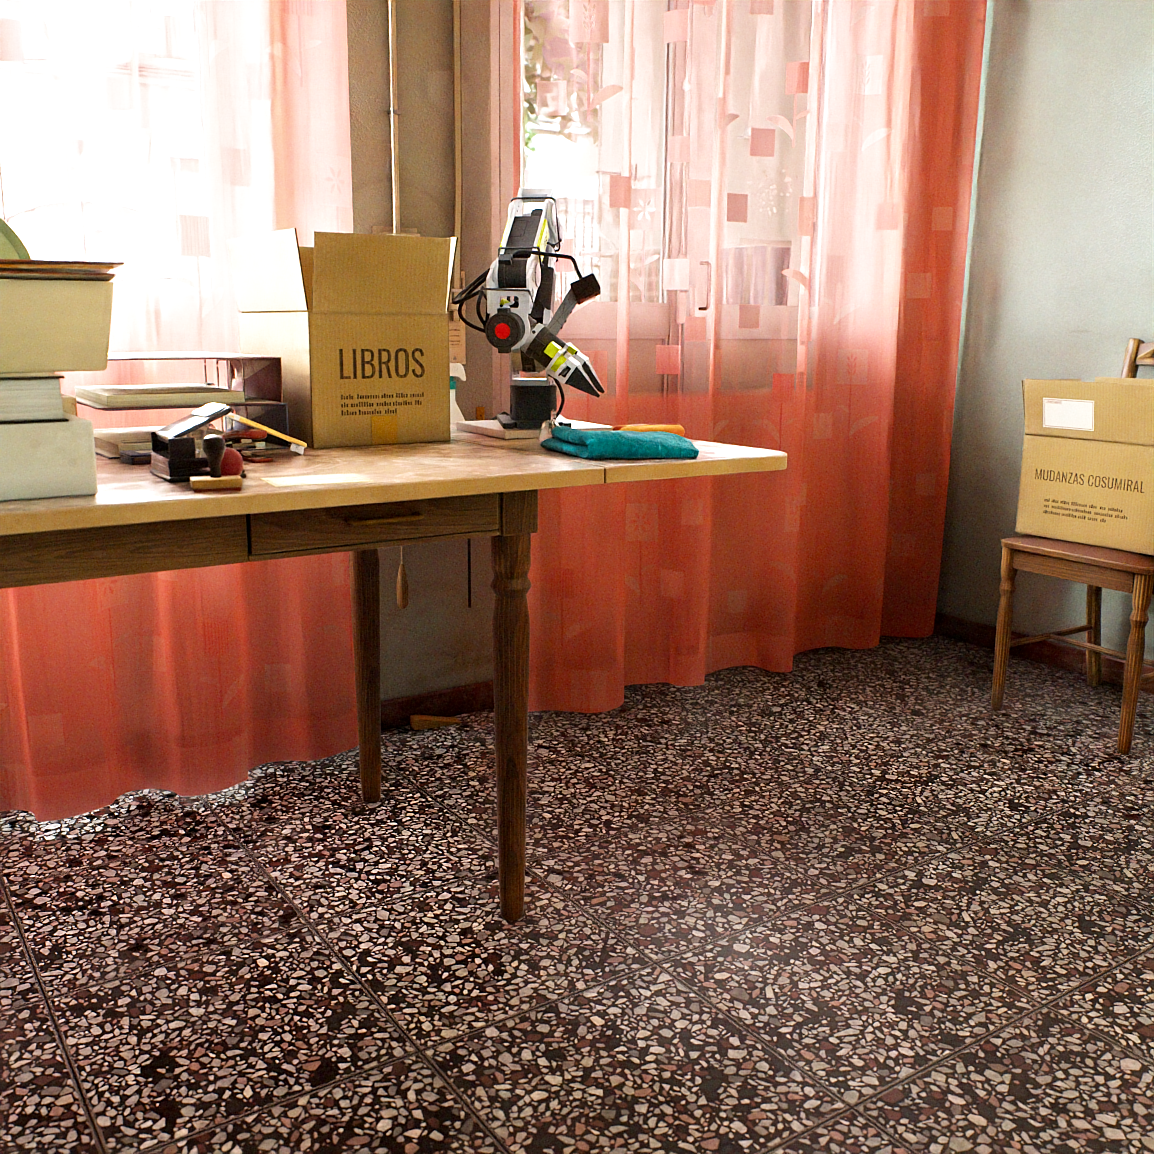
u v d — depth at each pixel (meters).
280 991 1.666
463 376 2.628
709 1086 1.465
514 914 1.869
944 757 2.601
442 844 2.146
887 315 3.157
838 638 3.375
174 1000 1.640
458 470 1.629
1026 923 1.874
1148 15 2.880
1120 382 2.854
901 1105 1.431
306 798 2.348
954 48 3.171
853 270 3.145
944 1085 1.469
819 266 3.097
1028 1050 1.541
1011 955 1.777
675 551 2.909
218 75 2.155
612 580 2.765
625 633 2.983
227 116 2.188
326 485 1.468
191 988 1.671
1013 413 3.341
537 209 2.179
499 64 2.642
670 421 2.847
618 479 1.703
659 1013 1.622
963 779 2.475
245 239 1.996
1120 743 2.627
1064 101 3.097
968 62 3.176
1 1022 1.581
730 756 2.599
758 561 3.140
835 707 2.939
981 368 3.414
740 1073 1.492
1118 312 3.039
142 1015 1.603
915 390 3.381
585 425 2.196
